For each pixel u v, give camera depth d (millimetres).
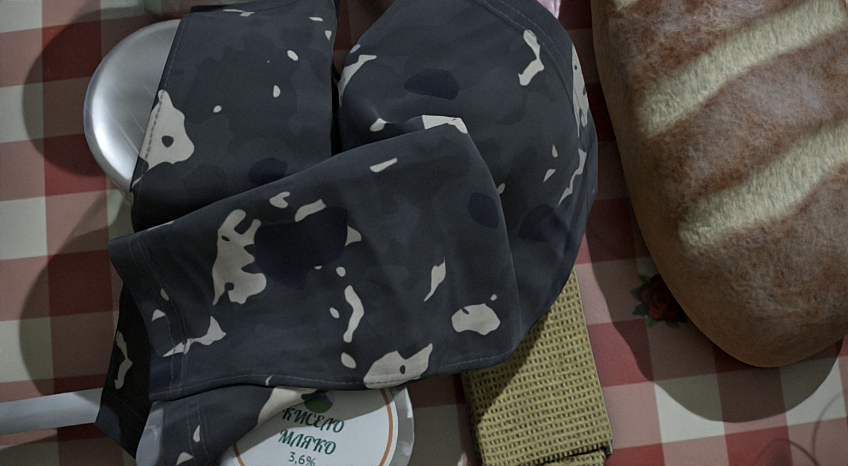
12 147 629
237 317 512
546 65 530
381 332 491
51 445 594
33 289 612
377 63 522
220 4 650
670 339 615
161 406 513
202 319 520
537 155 526
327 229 497
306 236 501
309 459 497
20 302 610
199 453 483
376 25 531
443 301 509
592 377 600
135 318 567
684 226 568
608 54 597
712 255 559
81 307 611
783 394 610
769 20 562
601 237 626
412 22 527
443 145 490
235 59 521
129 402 566
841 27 576
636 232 627
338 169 490
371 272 493
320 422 501
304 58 534
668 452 602
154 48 529
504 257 518
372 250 493
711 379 611
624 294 620
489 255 514
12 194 623
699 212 562
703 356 613
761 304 560
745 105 552
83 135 632
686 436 604
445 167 493
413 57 523
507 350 537
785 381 611
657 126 572
